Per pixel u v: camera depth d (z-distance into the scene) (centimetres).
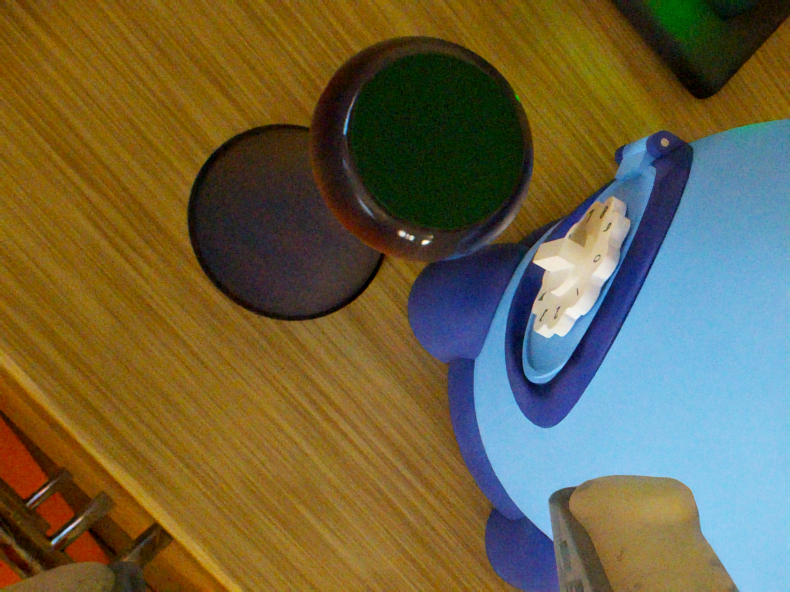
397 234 29.4
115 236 40.7
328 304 42.5
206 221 40.7
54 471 122.5
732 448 29.6
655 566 11.8
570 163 46.9
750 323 29.3
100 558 122.9
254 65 42.4
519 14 46.1
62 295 40.1
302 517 43.1
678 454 30.2
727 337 29.5
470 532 45.4
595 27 47.2
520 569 42.5
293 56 42.9
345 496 43.7
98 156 40.5
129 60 40.9
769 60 50.2
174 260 41.4
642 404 30.6
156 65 41.2
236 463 42.2
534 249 39.1
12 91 39.5
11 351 39.5
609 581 11.8
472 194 29.8
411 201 29.2
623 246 33.3
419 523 44.7
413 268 44.6
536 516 38.8
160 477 41.3
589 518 12.9
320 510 43.3
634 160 34.7
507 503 42.4
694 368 29.8
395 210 29.1
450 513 45.1
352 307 43.7
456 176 29.7
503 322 38.1
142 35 41.0
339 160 28.9
